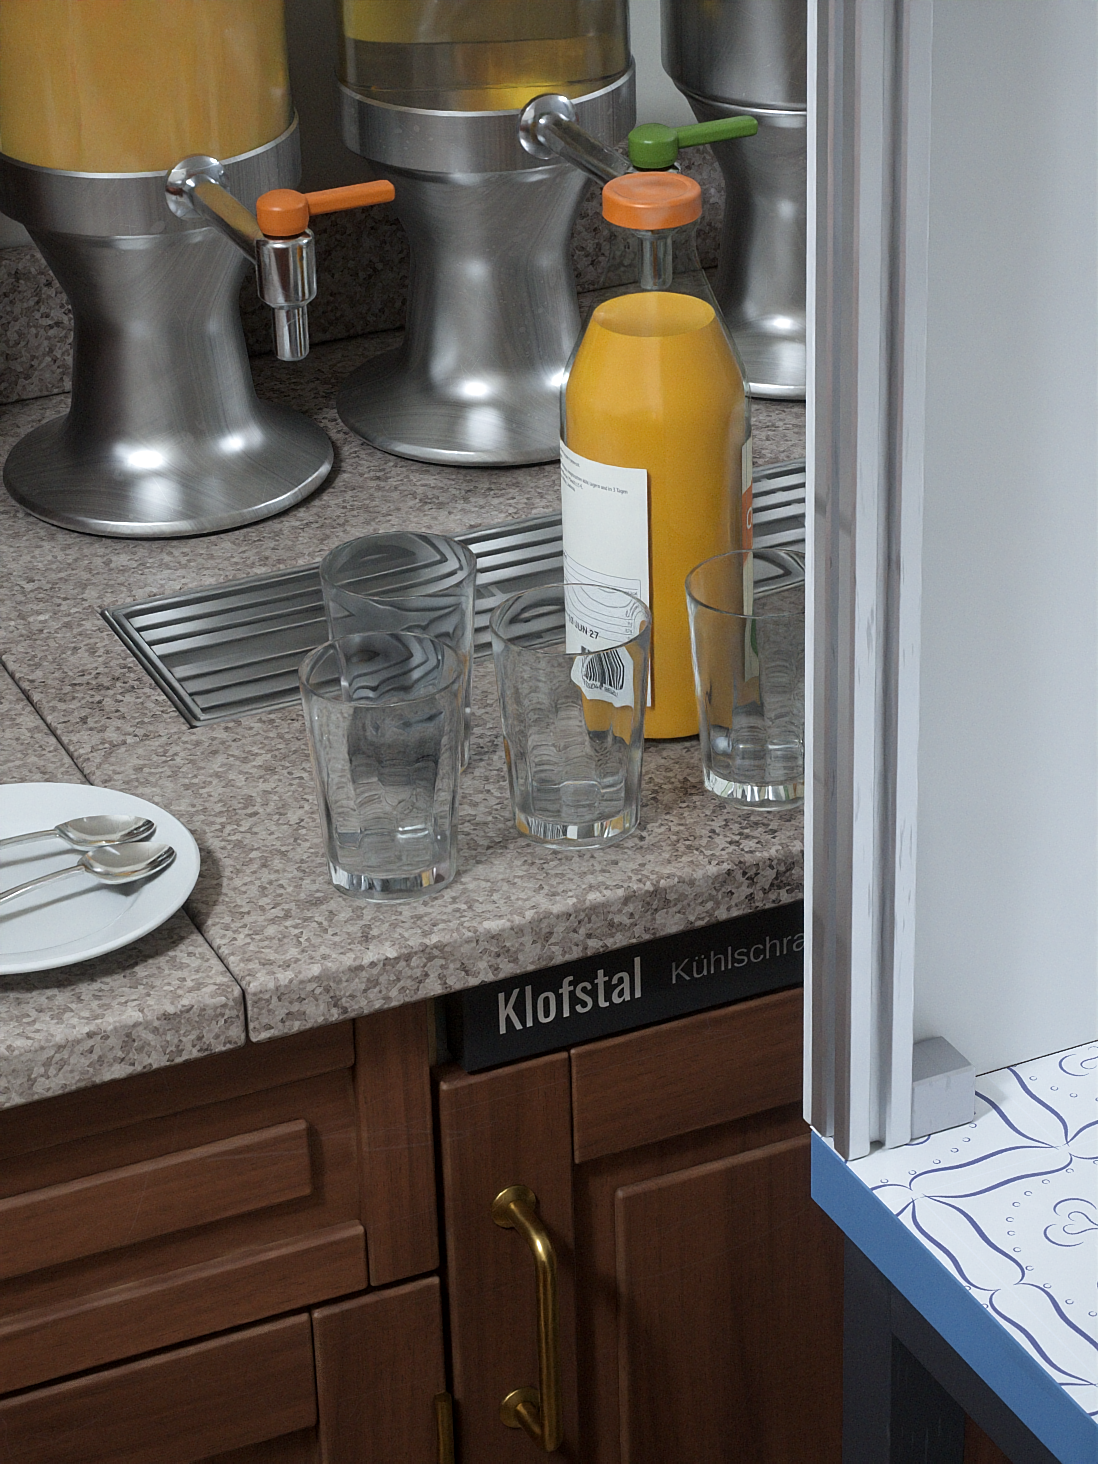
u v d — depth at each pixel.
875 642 1.390
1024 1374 1.390
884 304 1.337
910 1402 1.538
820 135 1.319
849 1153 1.491
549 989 1.652
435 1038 1.664
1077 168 1.377
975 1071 1.505
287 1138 1.629
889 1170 1.488
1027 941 1.526
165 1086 1.589
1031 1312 1.404
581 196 2.004
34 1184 1.591
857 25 1.278
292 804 1.698
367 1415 1.710
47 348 2.108
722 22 2.003
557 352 2.037
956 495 1.416
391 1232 1.672
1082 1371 1.372
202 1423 1.673
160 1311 1.638
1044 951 1.532
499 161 1.938
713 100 2.036
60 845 1.658
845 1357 1.560
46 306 2.097
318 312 2.169
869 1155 1.497
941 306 1.377
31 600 1.891
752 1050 1.716
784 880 1.656
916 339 1.341
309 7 2.111
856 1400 1.560
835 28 1.295
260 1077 1.608
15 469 1.998
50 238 1.906
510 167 1.941
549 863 1.644
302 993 1.574
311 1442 1.714
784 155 2.044
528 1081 1.668
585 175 1.989
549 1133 1.686
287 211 1.743
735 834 1.662
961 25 1.330
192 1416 1.669
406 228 2.017
